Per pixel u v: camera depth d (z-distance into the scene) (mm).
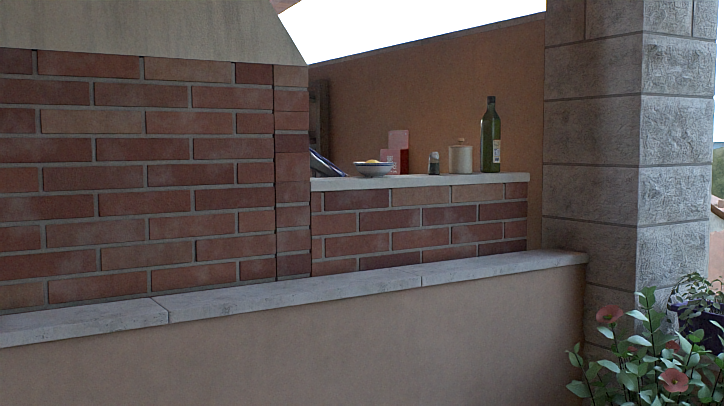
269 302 1853
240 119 1966
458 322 2243
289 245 2079
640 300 2069
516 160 2862
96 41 1746
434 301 2182
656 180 2392
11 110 1651
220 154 1941
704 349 2100
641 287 2401
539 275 2433
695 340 1946
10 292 1678
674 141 2429
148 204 1843
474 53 3053
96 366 1636
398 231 2300
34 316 1655
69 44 1711
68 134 1726
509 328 2371
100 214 1778
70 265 1748
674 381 1847
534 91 2755
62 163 1724
